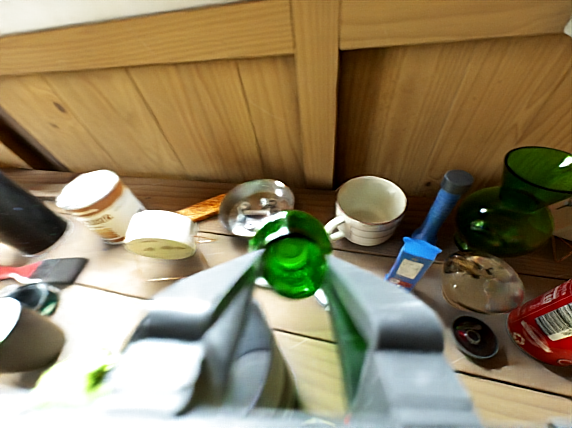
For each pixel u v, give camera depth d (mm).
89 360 232
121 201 444
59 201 417
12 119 640
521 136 377
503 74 321
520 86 327
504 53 305
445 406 54
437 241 394
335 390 283
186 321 67
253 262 119
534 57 301
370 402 69
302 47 318
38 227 469
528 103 340
